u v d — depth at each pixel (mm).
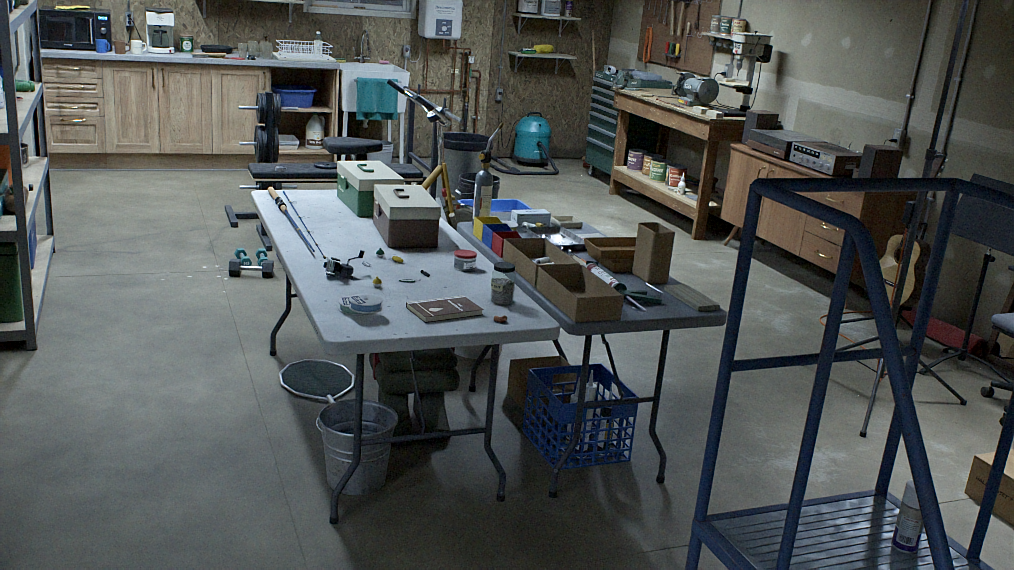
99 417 3744
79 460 3433
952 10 5428
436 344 2886
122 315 4744
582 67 9249
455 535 3183
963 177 5407
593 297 3072
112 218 6298
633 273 3616
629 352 4833
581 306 3067
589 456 3773
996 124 5187
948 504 3648
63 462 3412
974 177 4868
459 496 3415
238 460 3524
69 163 7407
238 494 3309
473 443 3795
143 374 4137
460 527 3230
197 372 4200
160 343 4461
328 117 8146
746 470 3770
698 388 4482
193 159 7731
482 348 4574
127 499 3225
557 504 3418
